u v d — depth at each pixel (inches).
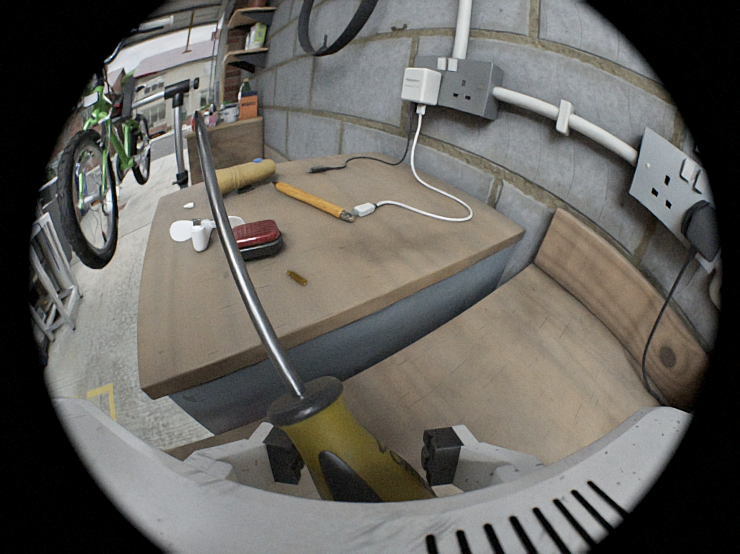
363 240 9.47
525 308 9.42
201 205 10.74
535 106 8.51
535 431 5.46
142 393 30.49
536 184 11.19
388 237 9.81
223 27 40.38
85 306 38.32
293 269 7.86
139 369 4.19
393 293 7.85
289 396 2.77
